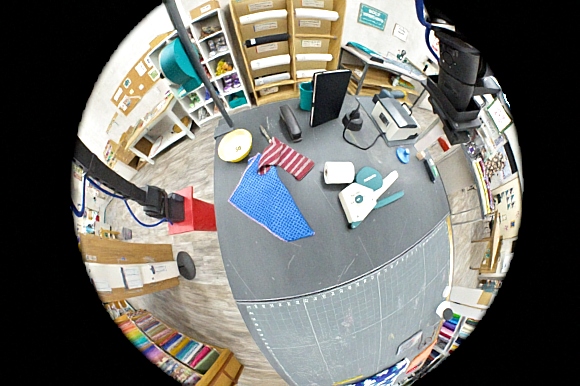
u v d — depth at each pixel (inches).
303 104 16.99
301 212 13.53
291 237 12.13
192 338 22.24
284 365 6.13
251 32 30.09
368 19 21.65
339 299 10.37
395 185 14.14
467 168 25.07
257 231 12.99
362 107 18.49
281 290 10.97
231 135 15.55
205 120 62.87
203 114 58.98
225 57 38.74
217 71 39.60
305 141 16.18
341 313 9.69
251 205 13.72
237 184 14.63
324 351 7.37
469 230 36.53
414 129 13.47
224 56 37.92
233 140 16.05
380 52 42.72
